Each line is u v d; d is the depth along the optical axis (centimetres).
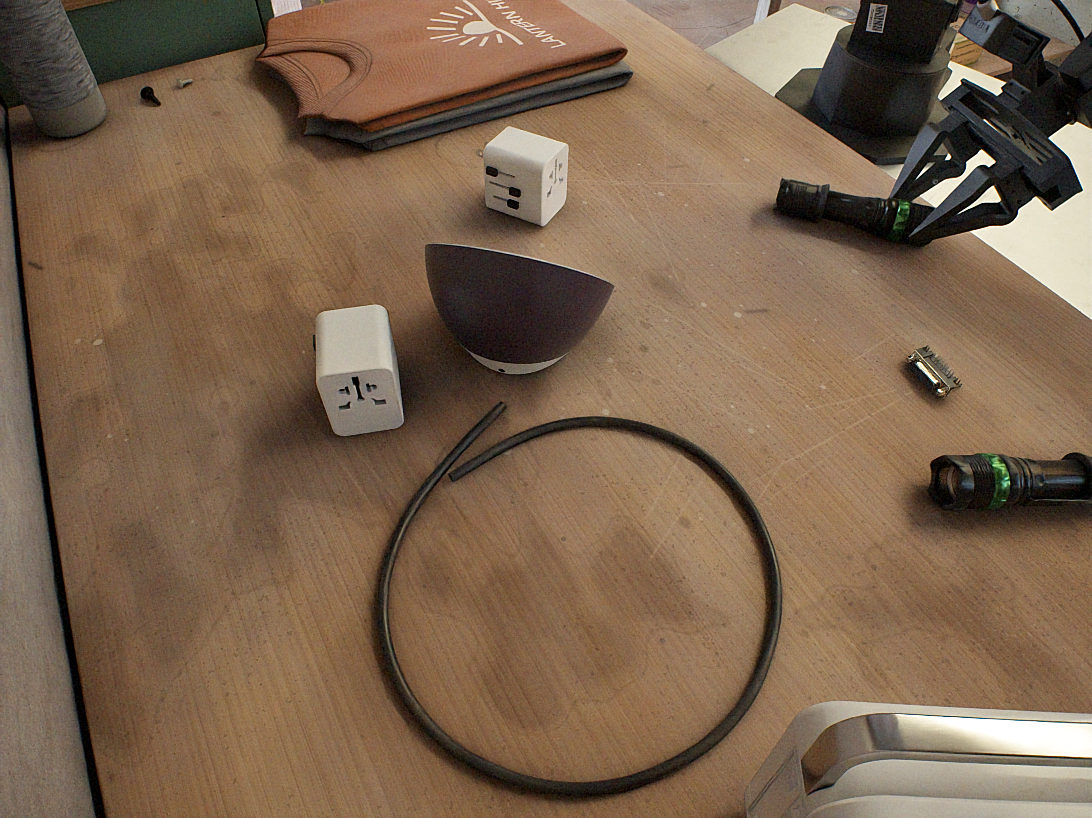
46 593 38.0
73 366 49.5
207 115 71.4
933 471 44.0
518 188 58.0
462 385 49.1
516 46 74.3
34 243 58.2
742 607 39.3
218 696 35.6
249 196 62.5
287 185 63.6
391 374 42.5
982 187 51.9
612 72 74.4
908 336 53.0
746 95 75.8
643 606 39.3
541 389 49.0
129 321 52.4
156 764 33.4
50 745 31.3
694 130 70.8
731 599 39.6
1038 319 54.6
